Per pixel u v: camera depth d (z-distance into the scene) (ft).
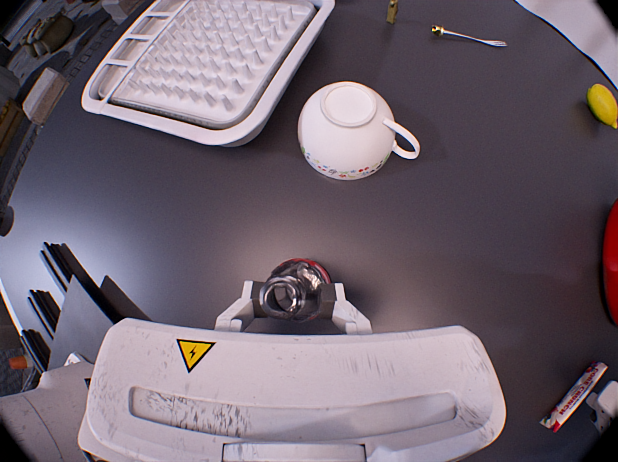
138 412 0.265
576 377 0.765
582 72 1.092
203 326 1.012
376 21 1.240
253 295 0.516
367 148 0.910
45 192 1.251
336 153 0.929
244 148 1.140
